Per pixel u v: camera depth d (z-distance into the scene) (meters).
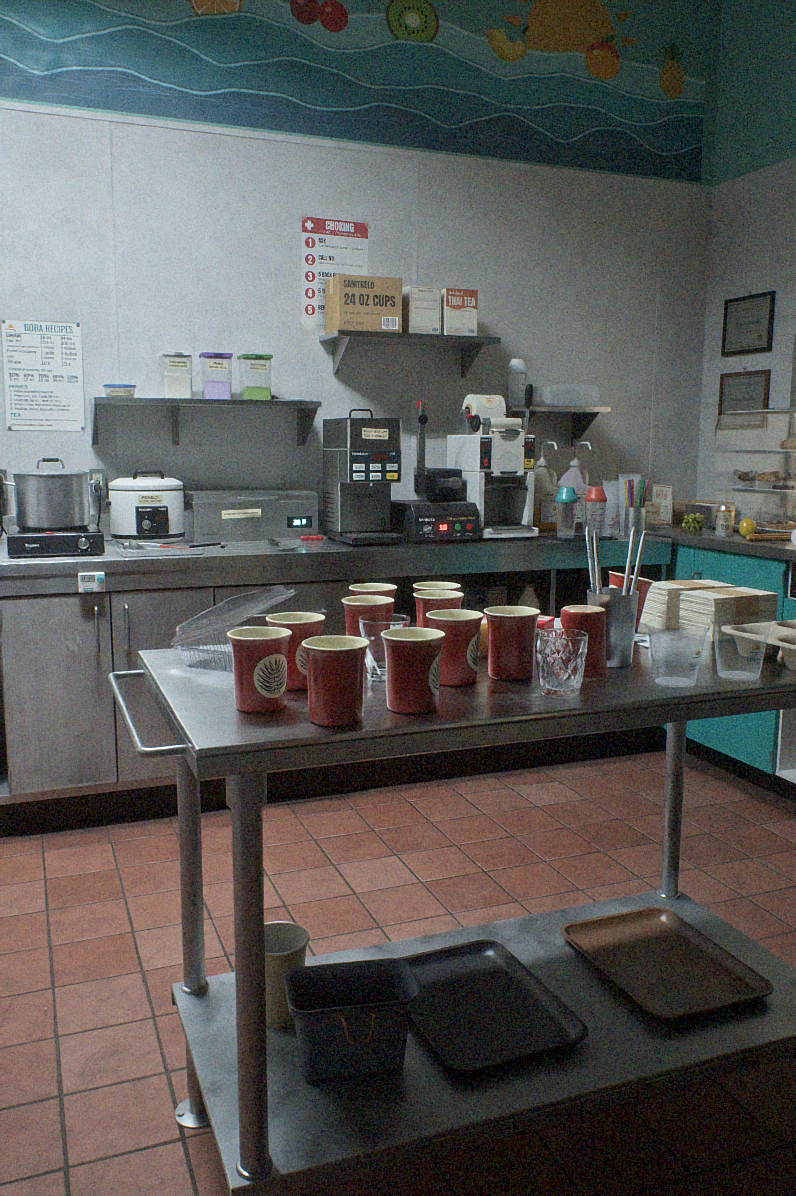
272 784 3.493
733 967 1.882
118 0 3.492
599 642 1.551
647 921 2.074
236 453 3.889
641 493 3.872
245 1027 1.316
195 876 1.770
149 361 3.716
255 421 3.897
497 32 4.020
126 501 3.424
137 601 3.153
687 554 3.845
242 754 1.212
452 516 3.624
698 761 3.949
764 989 1.799
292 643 1.450
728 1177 1.705
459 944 1.940
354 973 1.640
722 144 4.426
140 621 3.166
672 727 2.129
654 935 2.017
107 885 2.818
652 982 1.840
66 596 3.070
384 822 3.295
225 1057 1.615
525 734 1.358
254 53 3.686
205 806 3.414
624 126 4.294
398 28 3.869
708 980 1.848
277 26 3.702
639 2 4.232
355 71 3.833
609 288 4.388
